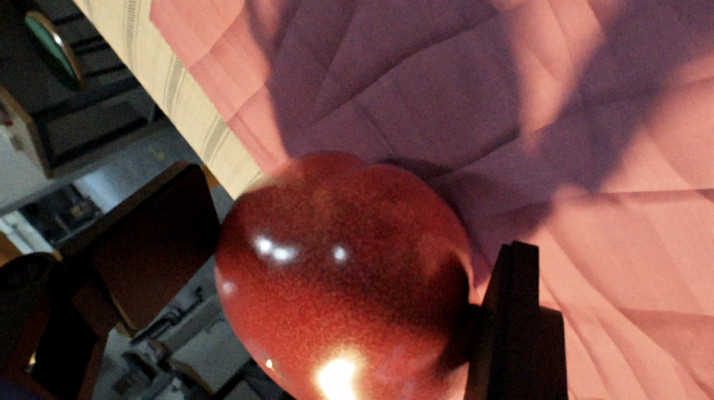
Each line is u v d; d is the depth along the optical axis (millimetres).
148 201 92
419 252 76
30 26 1399
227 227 99
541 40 70
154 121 1978
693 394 92
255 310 88
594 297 94
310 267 77
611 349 100
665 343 89
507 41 73
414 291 75
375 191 81
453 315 81
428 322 77
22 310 69
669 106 63
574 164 79
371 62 96
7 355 63
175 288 106
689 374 90
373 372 81
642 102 65
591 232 85
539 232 93
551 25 67
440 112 92
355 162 96
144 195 93
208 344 2517
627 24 61
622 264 85
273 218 85
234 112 148
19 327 67
